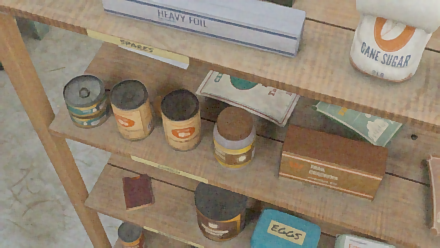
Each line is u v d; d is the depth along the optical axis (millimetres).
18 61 1025
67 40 3097
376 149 1037
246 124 1058
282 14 812
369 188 1055
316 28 866
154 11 842
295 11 815
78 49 3060
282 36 801
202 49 840
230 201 1349
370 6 747
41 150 2693
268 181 1124
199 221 1406
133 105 1094
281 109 1202
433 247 1047
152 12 846
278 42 814
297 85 802
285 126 1200
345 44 848
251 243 1382
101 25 867
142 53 1314
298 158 1043
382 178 1019
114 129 1193
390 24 755
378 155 1030
